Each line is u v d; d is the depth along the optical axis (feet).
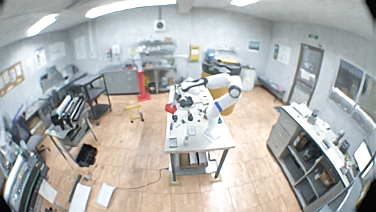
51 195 1.939
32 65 5.634
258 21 11.420
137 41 12.154
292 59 9.417
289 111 4.940
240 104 11.328
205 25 11.777
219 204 4.013
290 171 4.417
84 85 6.696
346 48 2.864
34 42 5.233
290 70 9.938
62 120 4.042
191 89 3.552
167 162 6.100
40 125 5.571
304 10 4.301
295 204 2.898
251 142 7.122
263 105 11.109
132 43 12.201
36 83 6.481
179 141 4.120
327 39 4.595
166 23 11.499
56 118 3.973
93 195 3.767
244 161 5.932
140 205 3.908
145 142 7.295
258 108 10.650
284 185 4.077
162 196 4.413
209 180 5.141
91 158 5.515
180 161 5.398
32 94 5.968
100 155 5.994
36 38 5.359
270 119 9.089
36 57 6.008
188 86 3.440
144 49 11.447
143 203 4.014
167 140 4.150
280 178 4.512
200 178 5.265
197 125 4.859
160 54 13.016
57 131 4.048
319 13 3.345
